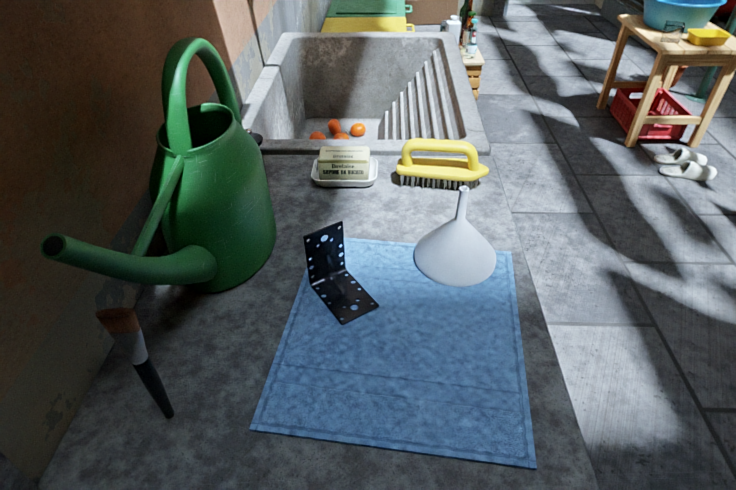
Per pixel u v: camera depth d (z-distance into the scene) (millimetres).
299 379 558
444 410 526
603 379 1474
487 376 558
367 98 1647
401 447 495
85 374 556
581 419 1375
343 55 1559
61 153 510
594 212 2122
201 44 600
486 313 631
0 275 431
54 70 498
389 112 1644
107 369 577
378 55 1555
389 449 496
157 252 728
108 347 602
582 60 3524
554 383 555
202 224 595
